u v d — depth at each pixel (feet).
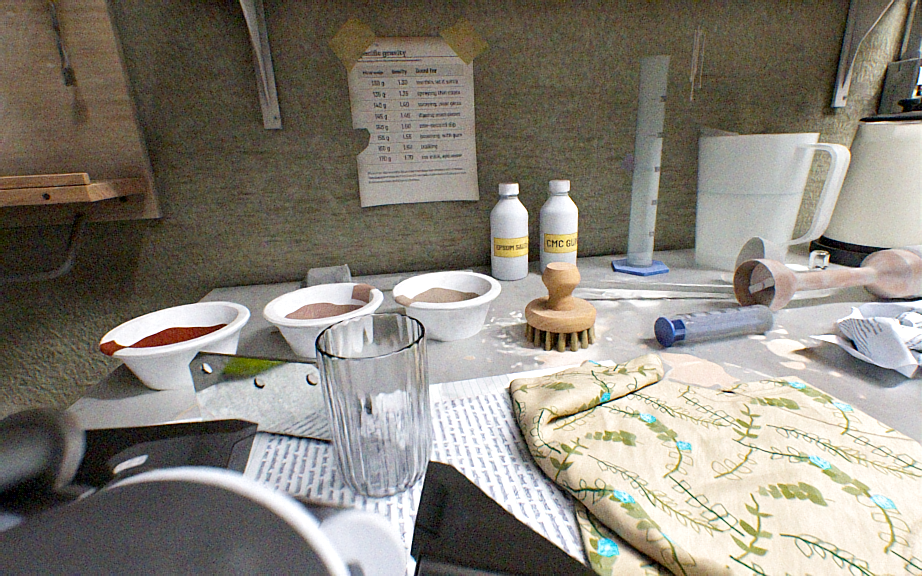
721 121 2.506
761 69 2.455
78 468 0.306
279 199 2.262
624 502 0.785
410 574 0.734
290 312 1.635
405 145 2.272
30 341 2.273
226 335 1.352
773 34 2.409
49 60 1.901
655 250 2.675
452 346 1.547
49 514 0.164
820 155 2.663
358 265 2.422
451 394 1.249
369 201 2.305
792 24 2.410
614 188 2.522
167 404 1.268
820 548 0.738
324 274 1.944
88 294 2.251
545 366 1.384
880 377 1.244
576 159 2.440
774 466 0.921
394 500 0.887
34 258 2.166
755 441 0.999
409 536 0.805
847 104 2.594
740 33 2.380
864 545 0.744
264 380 1.050
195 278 2.310
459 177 2.352
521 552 0.326
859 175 2.178
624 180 2.517
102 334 2.318
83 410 1.257
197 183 2.182
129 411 1.242
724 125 2.515
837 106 2.553
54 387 2.359
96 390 1.361
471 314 1.548
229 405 1.104
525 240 2.195
